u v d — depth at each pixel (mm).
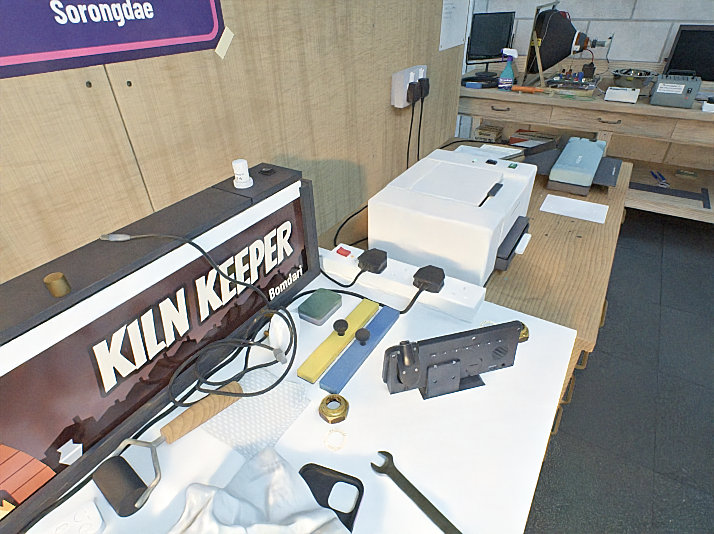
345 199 1092
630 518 1261
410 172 956
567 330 661
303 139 875
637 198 2376
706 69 2380
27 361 404
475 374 569
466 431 518
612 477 1364
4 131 446
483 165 980
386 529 428
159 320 523
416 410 545
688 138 2109
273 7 706
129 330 490
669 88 2058
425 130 1410
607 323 1964
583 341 715
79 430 470
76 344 440
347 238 1011
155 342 527
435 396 560
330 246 983
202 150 667
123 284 471
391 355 510
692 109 2054
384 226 854
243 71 691
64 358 434
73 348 439
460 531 419
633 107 2133
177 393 570
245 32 672
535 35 2322
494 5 2865
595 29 2641
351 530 418
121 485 437
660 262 2365
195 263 547
